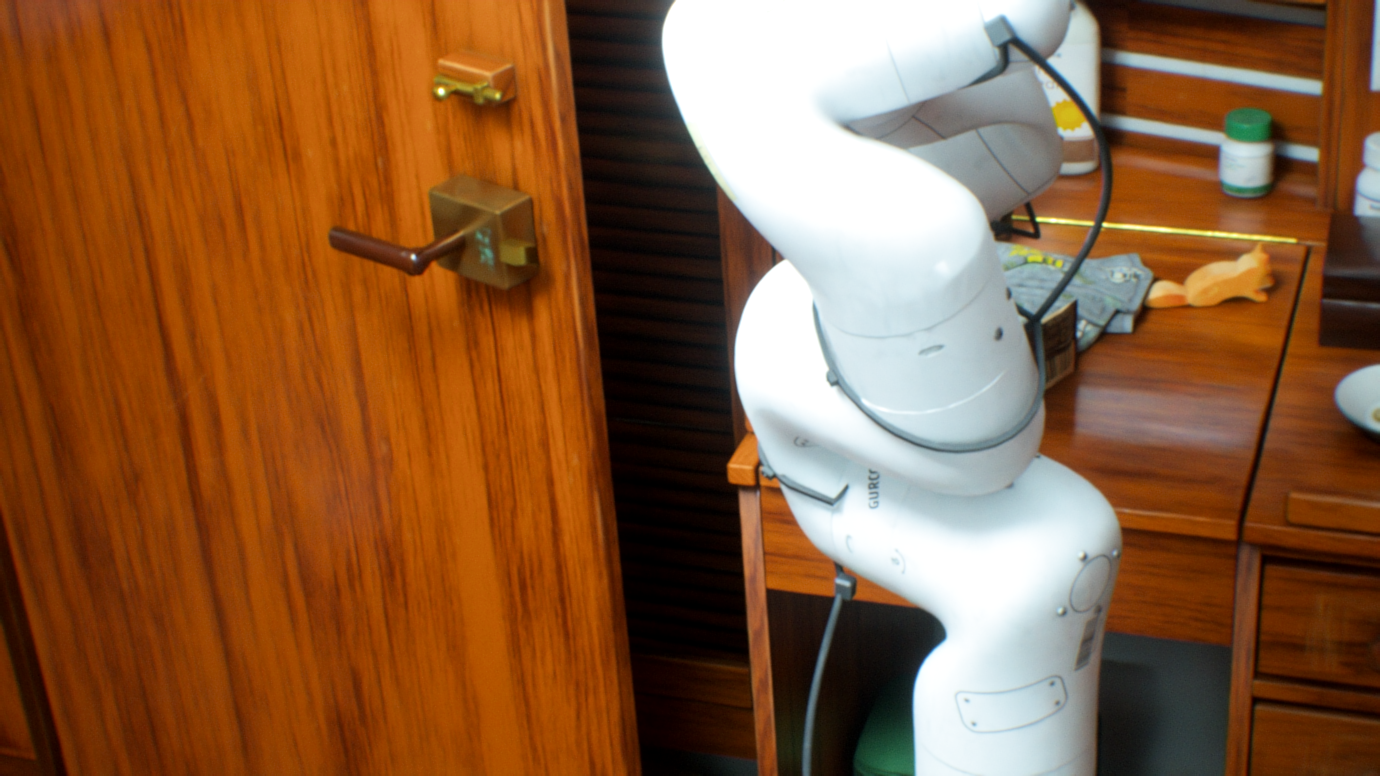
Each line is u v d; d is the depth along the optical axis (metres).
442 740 1.945
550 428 1.672
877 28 1.002
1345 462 1.687
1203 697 2.282
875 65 1.010
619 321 2.048
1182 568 1.677
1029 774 1.215
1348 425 1.731
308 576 1.975
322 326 1.806
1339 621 1.656
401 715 1.971
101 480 2.148
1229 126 2.056
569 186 1.557
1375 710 1.683
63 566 2.274
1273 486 1.666
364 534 1.890
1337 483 1.664
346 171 1.703
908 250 1.018
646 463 2.115
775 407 1.159
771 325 1.147
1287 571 1.650
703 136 1.016
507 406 1.694
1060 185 2.125
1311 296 1.910
